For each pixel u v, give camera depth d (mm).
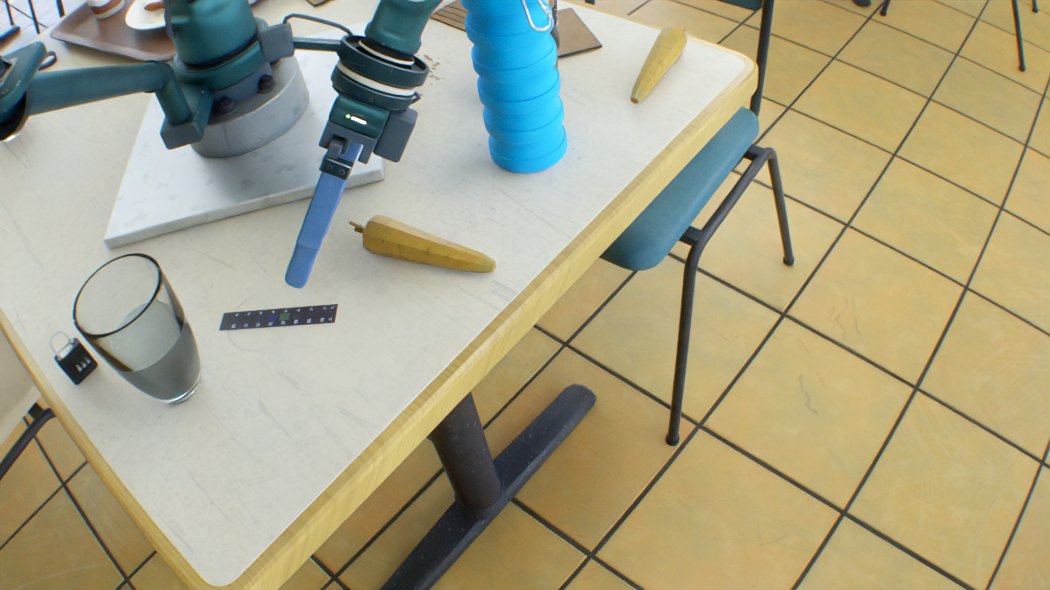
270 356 630
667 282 1601
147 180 791
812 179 1743
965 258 1538
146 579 1302
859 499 1242
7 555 1350
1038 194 1630
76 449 1511
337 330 639
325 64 882
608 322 1556
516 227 687
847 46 2083
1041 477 1191
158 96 667
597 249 683
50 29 1200
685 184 1133
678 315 1545
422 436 593
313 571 1291
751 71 799
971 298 1469
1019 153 1728
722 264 1613
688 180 1137
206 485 558
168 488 559
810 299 1527
